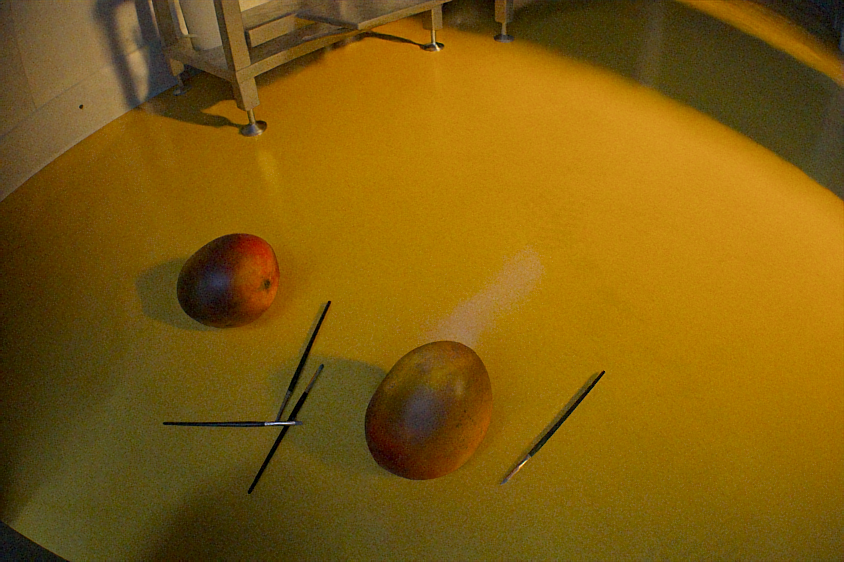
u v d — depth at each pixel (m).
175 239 0.802
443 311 0.667
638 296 0.664
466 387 0.449
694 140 0.949
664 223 0.766
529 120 1.000
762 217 0.771
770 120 1.045
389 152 0.934
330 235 0.781
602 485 0.485
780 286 0.655
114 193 0.928
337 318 0.667
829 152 0.955
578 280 0.691
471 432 0.453
